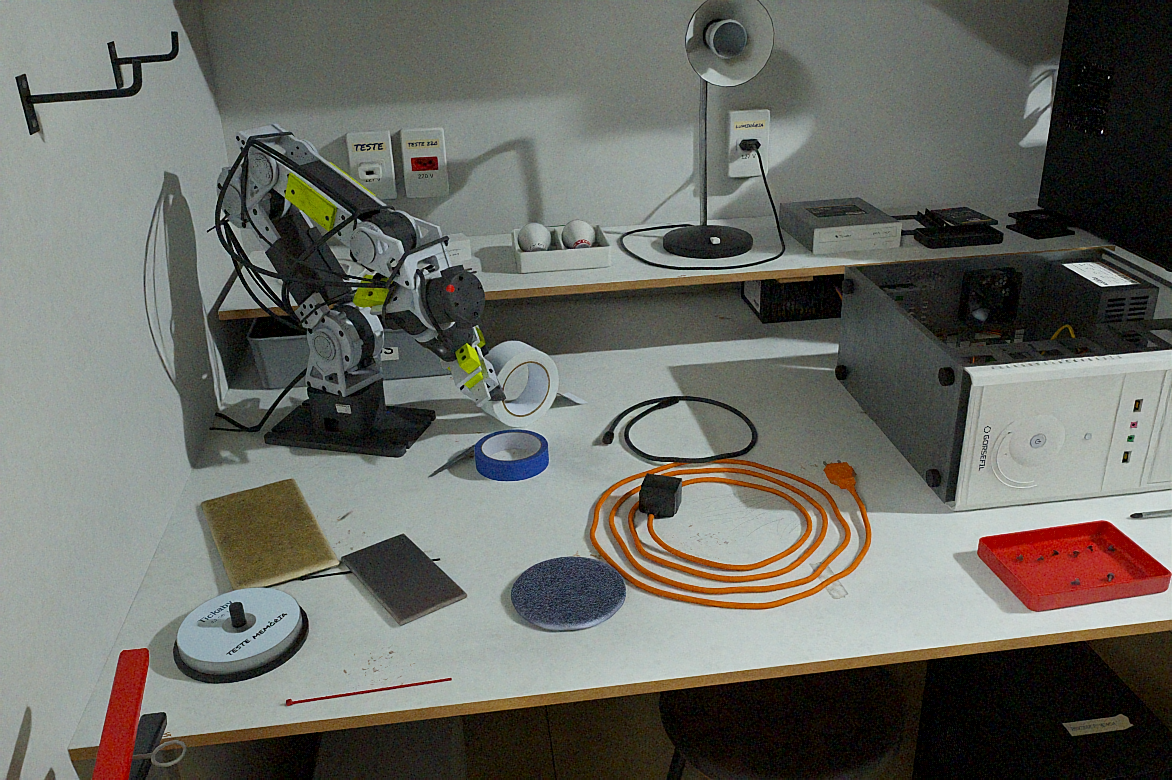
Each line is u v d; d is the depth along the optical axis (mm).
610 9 1706
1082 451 1186
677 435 1403
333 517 1236
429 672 976
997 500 1199
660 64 1754
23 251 896
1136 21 1520
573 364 1637
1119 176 1590
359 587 1104
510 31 1699
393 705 936
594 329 1773
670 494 1199
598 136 1791
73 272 1006
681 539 1170
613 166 1816
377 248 1227
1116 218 1606
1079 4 1654
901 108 1844
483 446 1344
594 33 1719
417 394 1551
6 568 815
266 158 1278
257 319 1618
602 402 1506
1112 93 1590
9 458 836
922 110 1851
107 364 1078
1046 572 1086
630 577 1095
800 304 1767
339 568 1138
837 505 1226
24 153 915
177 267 1369
